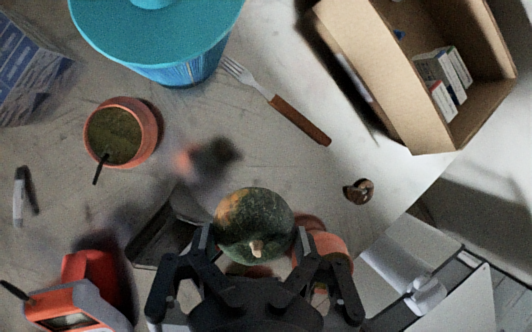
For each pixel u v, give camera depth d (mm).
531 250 898
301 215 519
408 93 398
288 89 469
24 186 406
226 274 509
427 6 479
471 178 997
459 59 465
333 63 476
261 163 485
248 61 447
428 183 568
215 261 502
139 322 496
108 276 467
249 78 449
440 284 679
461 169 1021
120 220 453
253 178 487
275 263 528
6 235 412
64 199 426
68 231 437
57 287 357
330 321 174
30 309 319
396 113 441
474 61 478
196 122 450
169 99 434
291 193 506
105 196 441
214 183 475
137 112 354
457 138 428
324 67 474
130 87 417
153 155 445
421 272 705
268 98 459
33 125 393
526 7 407
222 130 461
